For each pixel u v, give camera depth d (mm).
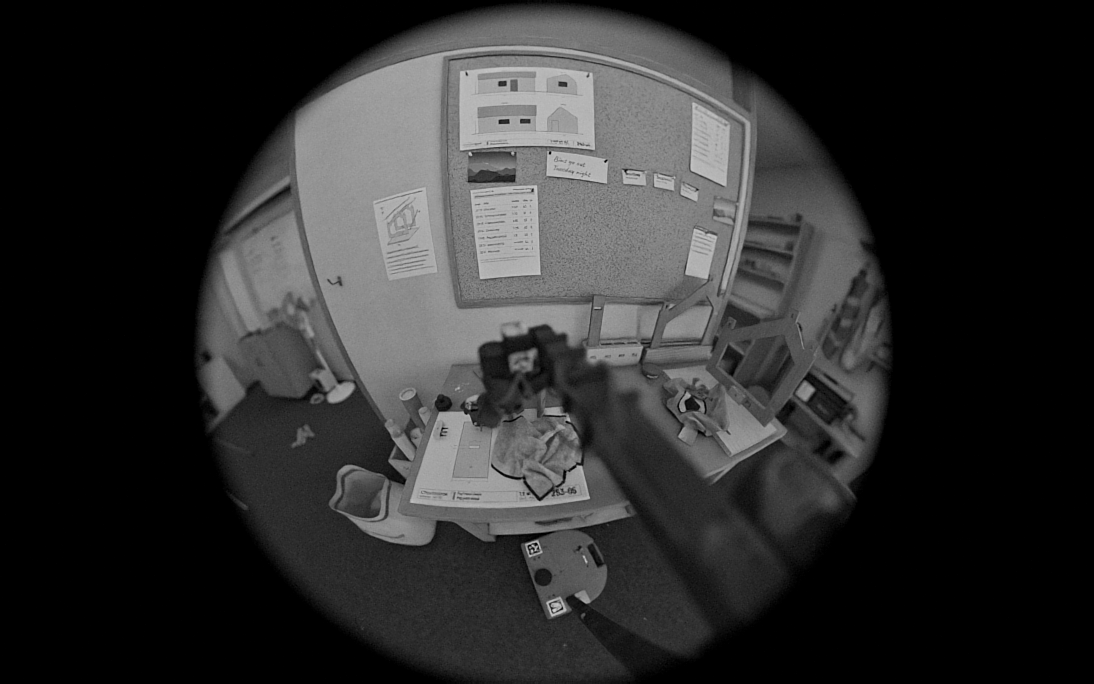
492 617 442
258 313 1139
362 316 663
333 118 251
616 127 416
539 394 535
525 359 281
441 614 415
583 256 648
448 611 434
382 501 498
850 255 496
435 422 552
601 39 334
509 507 359
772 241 1077
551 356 229
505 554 704
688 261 675
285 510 533
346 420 1299
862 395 480
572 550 632
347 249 520
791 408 1065
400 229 529
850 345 570
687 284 731
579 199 546
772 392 1318
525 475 425
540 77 314
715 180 493
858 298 471
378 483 714
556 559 600
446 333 755
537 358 285
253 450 732
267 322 1225
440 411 592
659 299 753
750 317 1573
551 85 332
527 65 286
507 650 320
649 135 426
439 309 701
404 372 829
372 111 288
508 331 275
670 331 864
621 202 556
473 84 307
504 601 510
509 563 667
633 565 627
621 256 656
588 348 754
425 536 646
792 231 938
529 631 399
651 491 100
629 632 117
